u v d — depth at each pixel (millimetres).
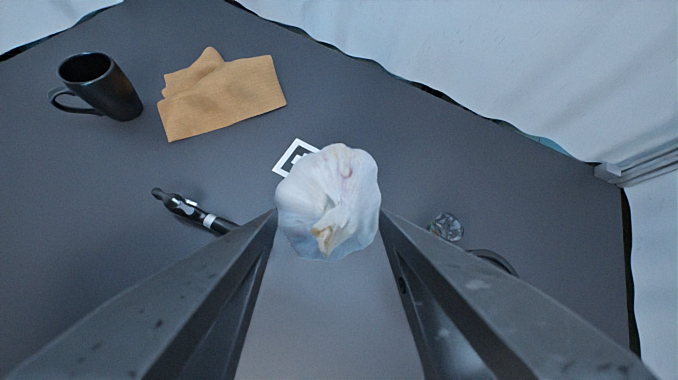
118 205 403
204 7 669
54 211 389
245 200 429
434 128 551
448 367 67
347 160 106
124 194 412
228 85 462
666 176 462
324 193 100
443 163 509
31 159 424
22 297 334
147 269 365
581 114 499
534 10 404
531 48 440
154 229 391
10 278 342
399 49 565
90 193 407
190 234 394
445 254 69
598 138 503
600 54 410
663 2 338
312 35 651
